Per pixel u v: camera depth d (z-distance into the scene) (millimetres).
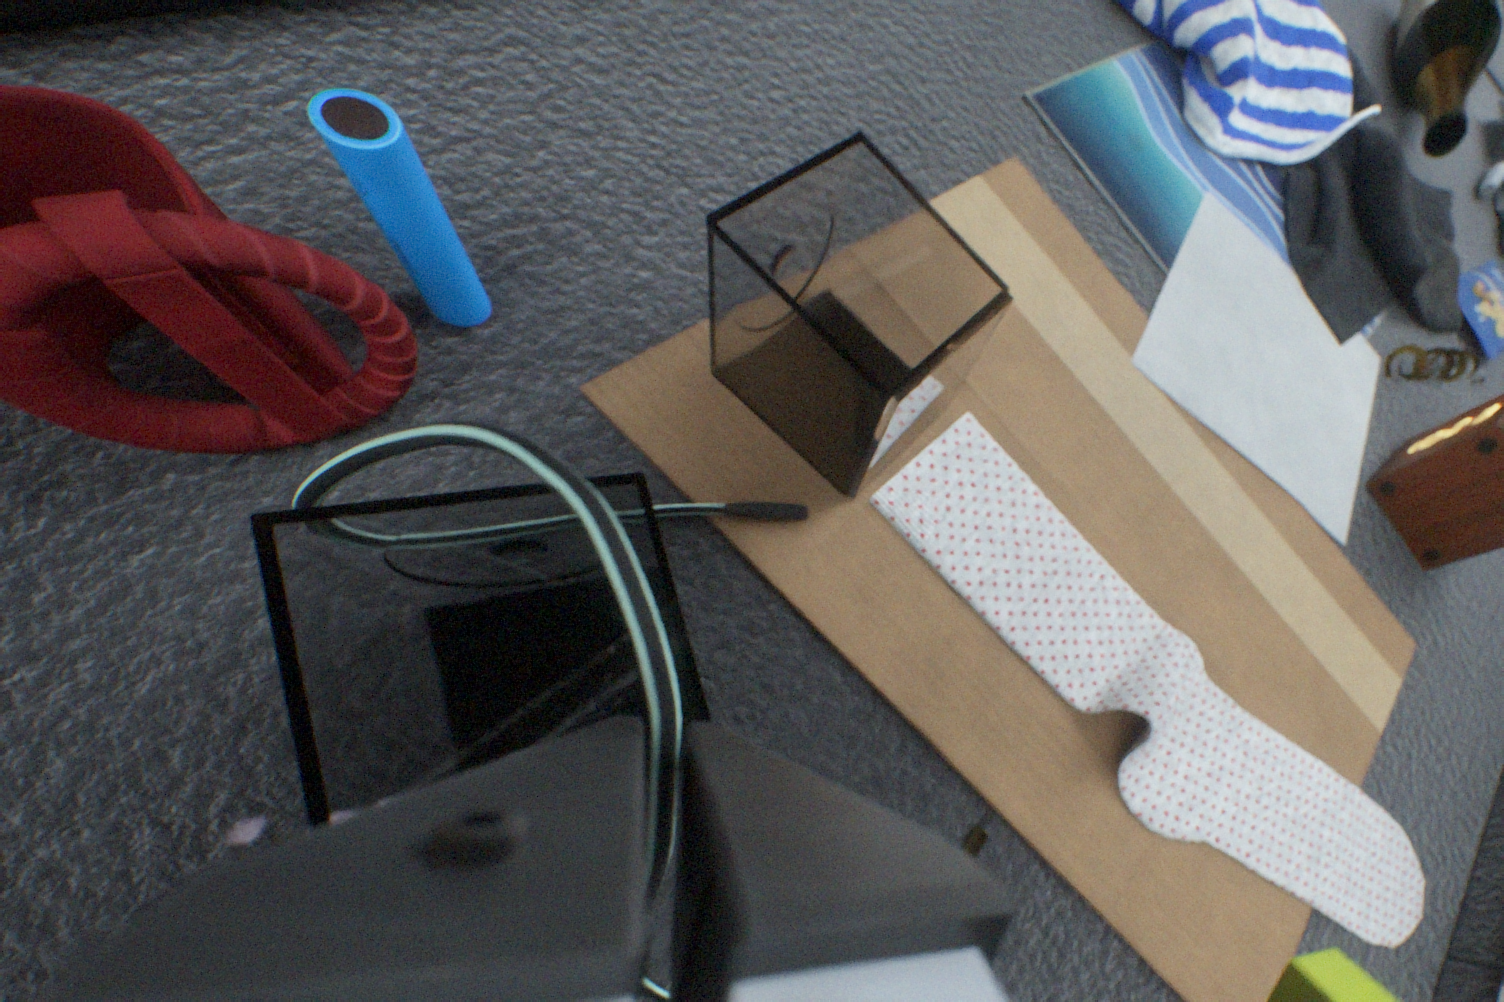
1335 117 493
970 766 249
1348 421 433
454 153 226
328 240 203
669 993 65
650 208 253
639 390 229
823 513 248
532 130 240
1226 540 346
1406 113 619
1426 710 393
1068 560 291
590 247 239
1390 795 358
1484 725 416
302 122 208
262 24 210
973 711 255
